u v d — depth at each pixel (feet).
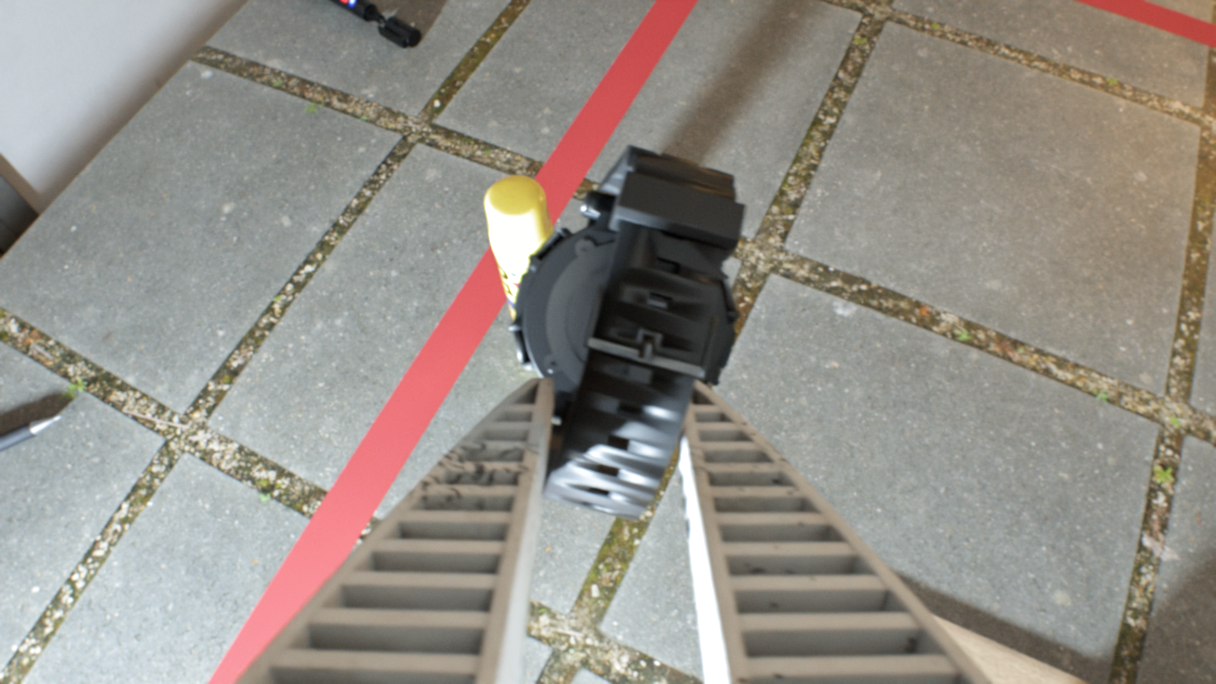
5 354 1.571
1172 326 1.495
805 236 1.624
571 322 0.644
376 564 0.393
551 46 1.914
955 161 1.703
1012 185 1.668
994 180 1.676
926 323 1.520
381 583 0.365
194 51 2.972
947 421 1.424
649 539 1.348
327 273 1.629
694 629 1.276
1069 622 1.251
